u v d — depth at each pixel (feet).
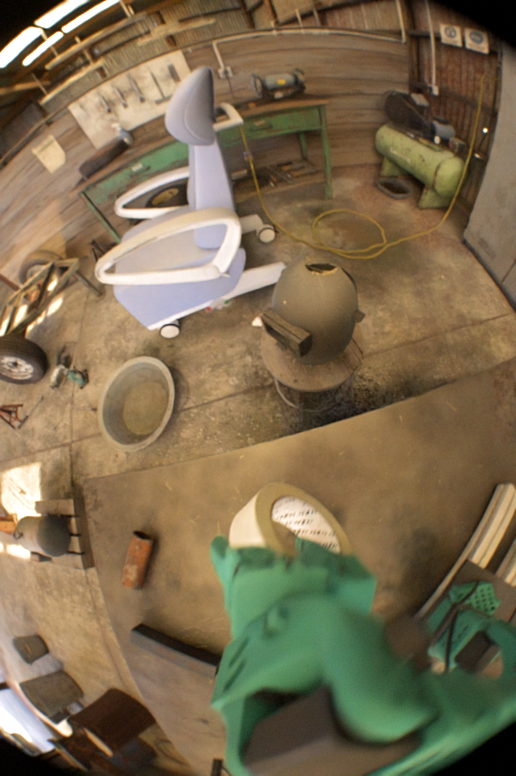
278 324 1.792
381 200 4.990
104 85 2.259
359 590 0.267
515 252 2.532
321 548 0.361
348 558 0.352
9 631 3.051
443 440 0.884
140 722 1.560
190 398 4.252
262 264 4.947
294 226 5.195
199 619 0.845
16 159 2.887
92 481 1.219
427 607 0.606
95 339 5.478
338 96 3.503
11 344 4.232
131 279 3.142
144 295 3.621
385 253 4.366
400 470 0.899
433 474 0.851
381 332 3.834
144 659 0.774
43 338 6.347
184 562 0.965
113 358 5.068
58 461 4.555
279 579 0.282
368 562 0.799
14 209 4.172
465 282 3.717
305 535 0.742
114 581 0.985
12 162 2.885
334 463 0.981
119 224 6.349
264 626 0.200
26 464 4.825
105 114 3.036
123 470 4.093
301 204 5.484
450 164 2.973
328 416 3.606
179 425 4.129
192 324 4.806
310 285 1.561
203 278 3.502
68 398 5.074
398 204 4.834
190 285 3.712
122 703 1.883
